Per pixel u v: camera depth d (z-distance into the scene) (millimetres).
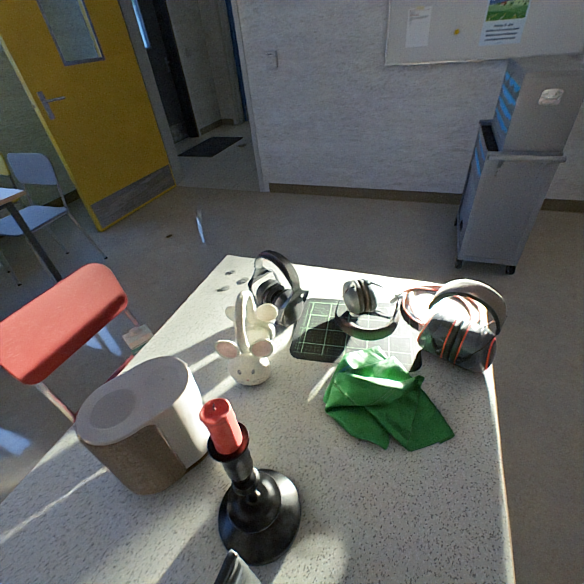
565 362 1560
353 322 838
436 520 502
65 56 3274
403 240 2507
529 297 1919
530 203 1785
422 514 509
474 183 1973
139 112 3163
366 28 2353
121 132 3025
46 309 924
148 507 548
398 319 760
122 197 3156
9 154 2235
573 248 2254
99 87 2764
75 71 2568
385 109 2626
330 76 2612
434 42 2265
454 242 2430
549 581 980
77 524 537
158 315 2062
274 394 696
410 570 459
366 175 3002
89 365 1787
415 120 2603
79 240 2942
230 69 5483
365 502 528
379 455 583
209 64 5490
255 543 475
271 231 2785
